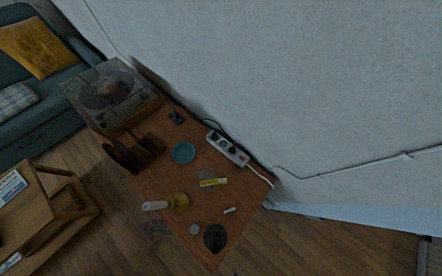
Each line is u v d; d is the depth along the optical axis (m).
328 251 1.024
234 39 0.254
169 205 0.380
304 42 0.184
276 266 0.973
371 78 0.162
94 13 0.648
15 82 1.215
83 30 1.126
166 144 0.624
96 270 0.913
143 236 1.030
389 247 1.042
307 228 1.099
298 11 0.164
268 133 0.401
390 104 0.166
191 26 0.300
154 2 0.319
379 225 0.343
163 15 0.333
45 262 0.914
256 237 1.060
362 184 0.289
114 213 1.094
